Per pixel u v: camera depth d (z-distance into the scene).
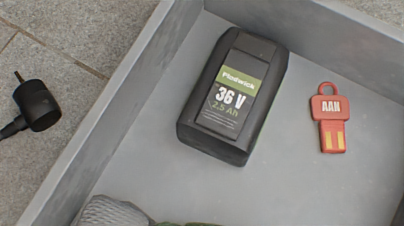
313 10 0.458
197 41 0.547
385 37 0.439
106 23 0.571
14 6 0.577
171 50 0.517
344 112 0.512
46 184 0.389
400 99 0.517
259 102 0.463
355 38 0.463
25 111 0.498
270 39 0.543
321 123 0.507
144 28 0.435
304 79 0.534
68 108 0.537
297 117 0.520
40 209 0.383
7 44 0.562
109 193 0.491
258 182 0.497
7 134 0.503
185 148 0.507
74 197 0.449
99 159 0.465
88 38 0.565
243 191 0.494
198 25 0.553
